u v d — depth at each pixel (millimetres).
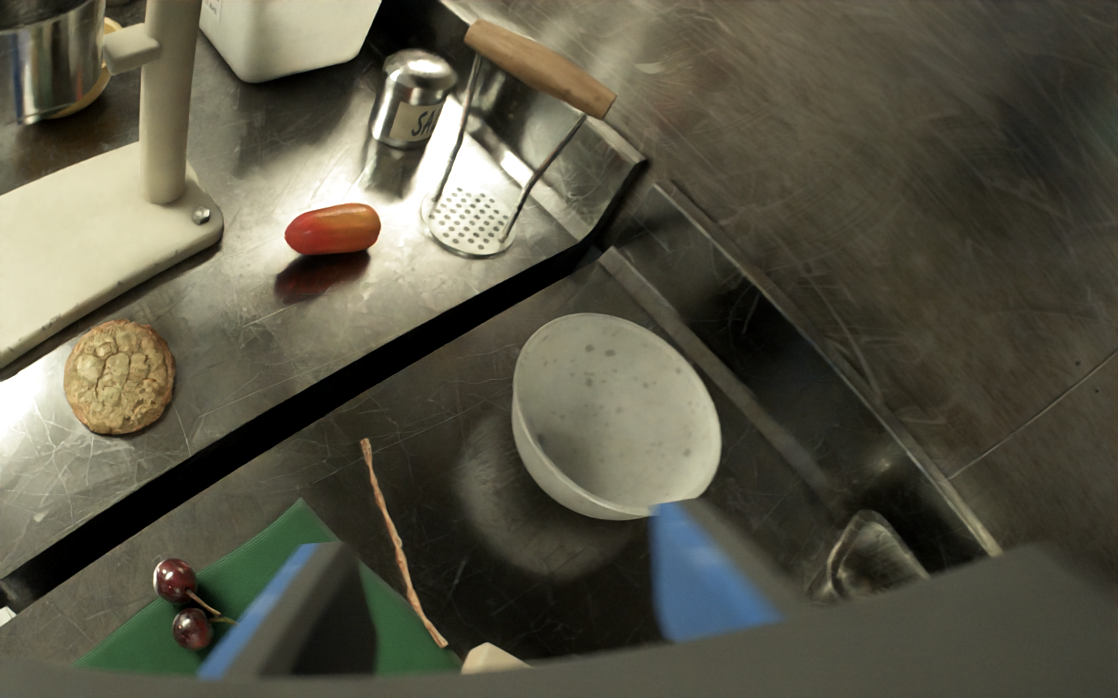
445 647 401
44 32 243
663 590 104
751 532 554
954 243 462
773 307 574
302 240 488
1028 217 411
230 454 441
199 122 550
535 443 435
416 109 599
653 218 613
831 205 520
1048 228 403
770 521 569
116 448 373
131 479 368
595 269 651
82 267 407
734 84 524
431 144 659
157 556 351
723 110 543
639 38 557
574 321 508
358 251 546
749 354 611
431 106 604
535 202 671
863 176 490
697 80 544
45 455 344
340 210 507
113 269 419
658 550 105
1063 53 335
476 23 475
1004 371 474
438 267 572
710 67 530
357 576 98
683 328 642
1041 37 342
